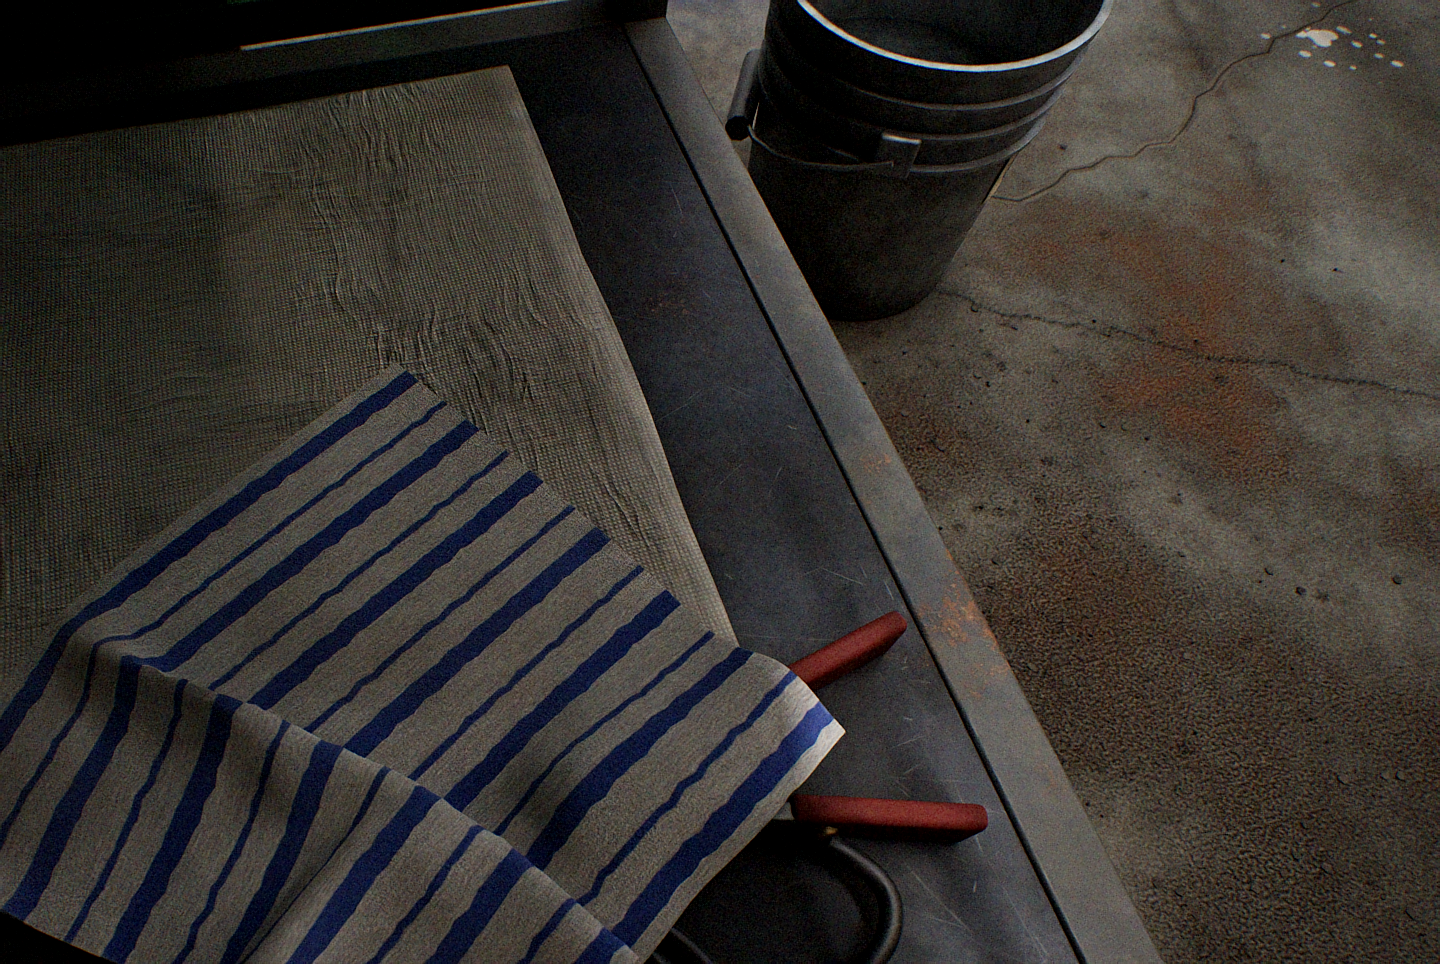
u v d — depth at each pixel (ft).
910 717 1.356
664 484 1.499
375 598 1.389
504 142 1.836
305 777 1.245
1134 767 2.041
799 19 1.985
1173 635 2.181
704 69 3.057
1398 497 2.357
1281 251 2.725
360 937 1.175
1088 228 2.759
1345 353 2.560
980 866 1.264
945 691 1.374
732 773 1.206
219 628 1.366
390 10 2.377
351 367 1.596
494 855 1.193
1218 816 1.996
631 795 1.193
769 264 1.741
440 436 1.523
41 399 1.559
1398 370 2.535
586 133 1.894
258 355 1.606
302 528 1.445
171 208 1.757
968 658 1.397
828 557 1.469
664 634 1.367
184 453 1.515
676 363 1.635
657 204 1.807
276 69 1.970
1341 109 2.999
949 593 1.445
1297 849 1.968
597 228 1.776
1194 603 2.219
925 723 1.352
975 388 2.492
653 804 1.191
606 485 1.487
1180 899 1.920
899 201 2.183
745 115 2.291
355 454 1.505
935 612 1.430
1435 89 3.047
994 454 2.399
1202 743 2.067
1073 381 2.507
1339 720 2.095
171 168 1.802
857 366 2.519
